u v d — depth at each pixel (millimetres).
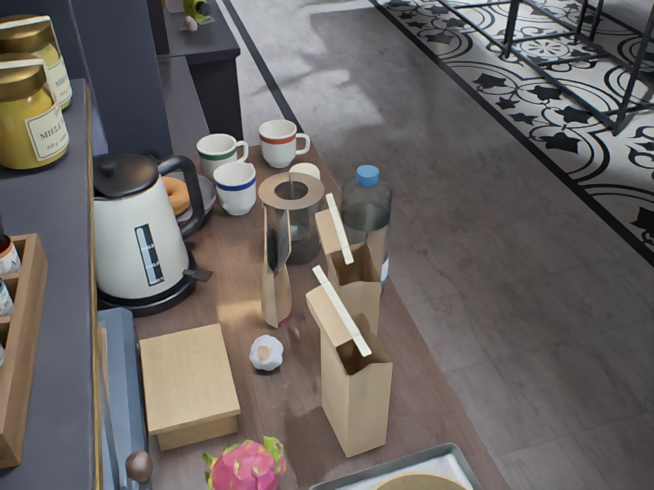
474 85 3762
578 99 3499
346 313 700
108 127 1346
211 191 1233
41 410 363
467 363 2114
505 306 2323
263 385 916
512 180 2971
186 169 1030
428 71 3915
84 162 571
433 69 3938
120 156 980
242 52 4144
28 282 403
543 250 2573
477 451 833
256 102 3589
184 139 1714
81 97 672
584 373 2082
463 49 4184
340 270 930
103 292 1024
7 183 545
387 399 779
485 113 3488
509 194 2881
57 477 331
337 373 752
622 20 4603
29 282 405
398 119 3434
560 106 3553
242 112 3495
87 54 1242
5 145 539
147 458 588
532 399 2001
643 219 2736
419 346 974
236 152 1302
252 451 725
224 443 841
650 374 2080
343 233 811
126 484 687
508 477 1793
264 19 4616
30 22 600
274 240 1021
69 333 410
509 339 2198
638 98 3631
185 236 1094
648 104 3446
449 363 2114
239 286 1078
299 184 1101
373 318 886
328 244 808
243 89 3718
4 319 377
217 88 2293
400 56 4094
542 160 3109
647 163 3088
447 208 2797
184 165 1020
